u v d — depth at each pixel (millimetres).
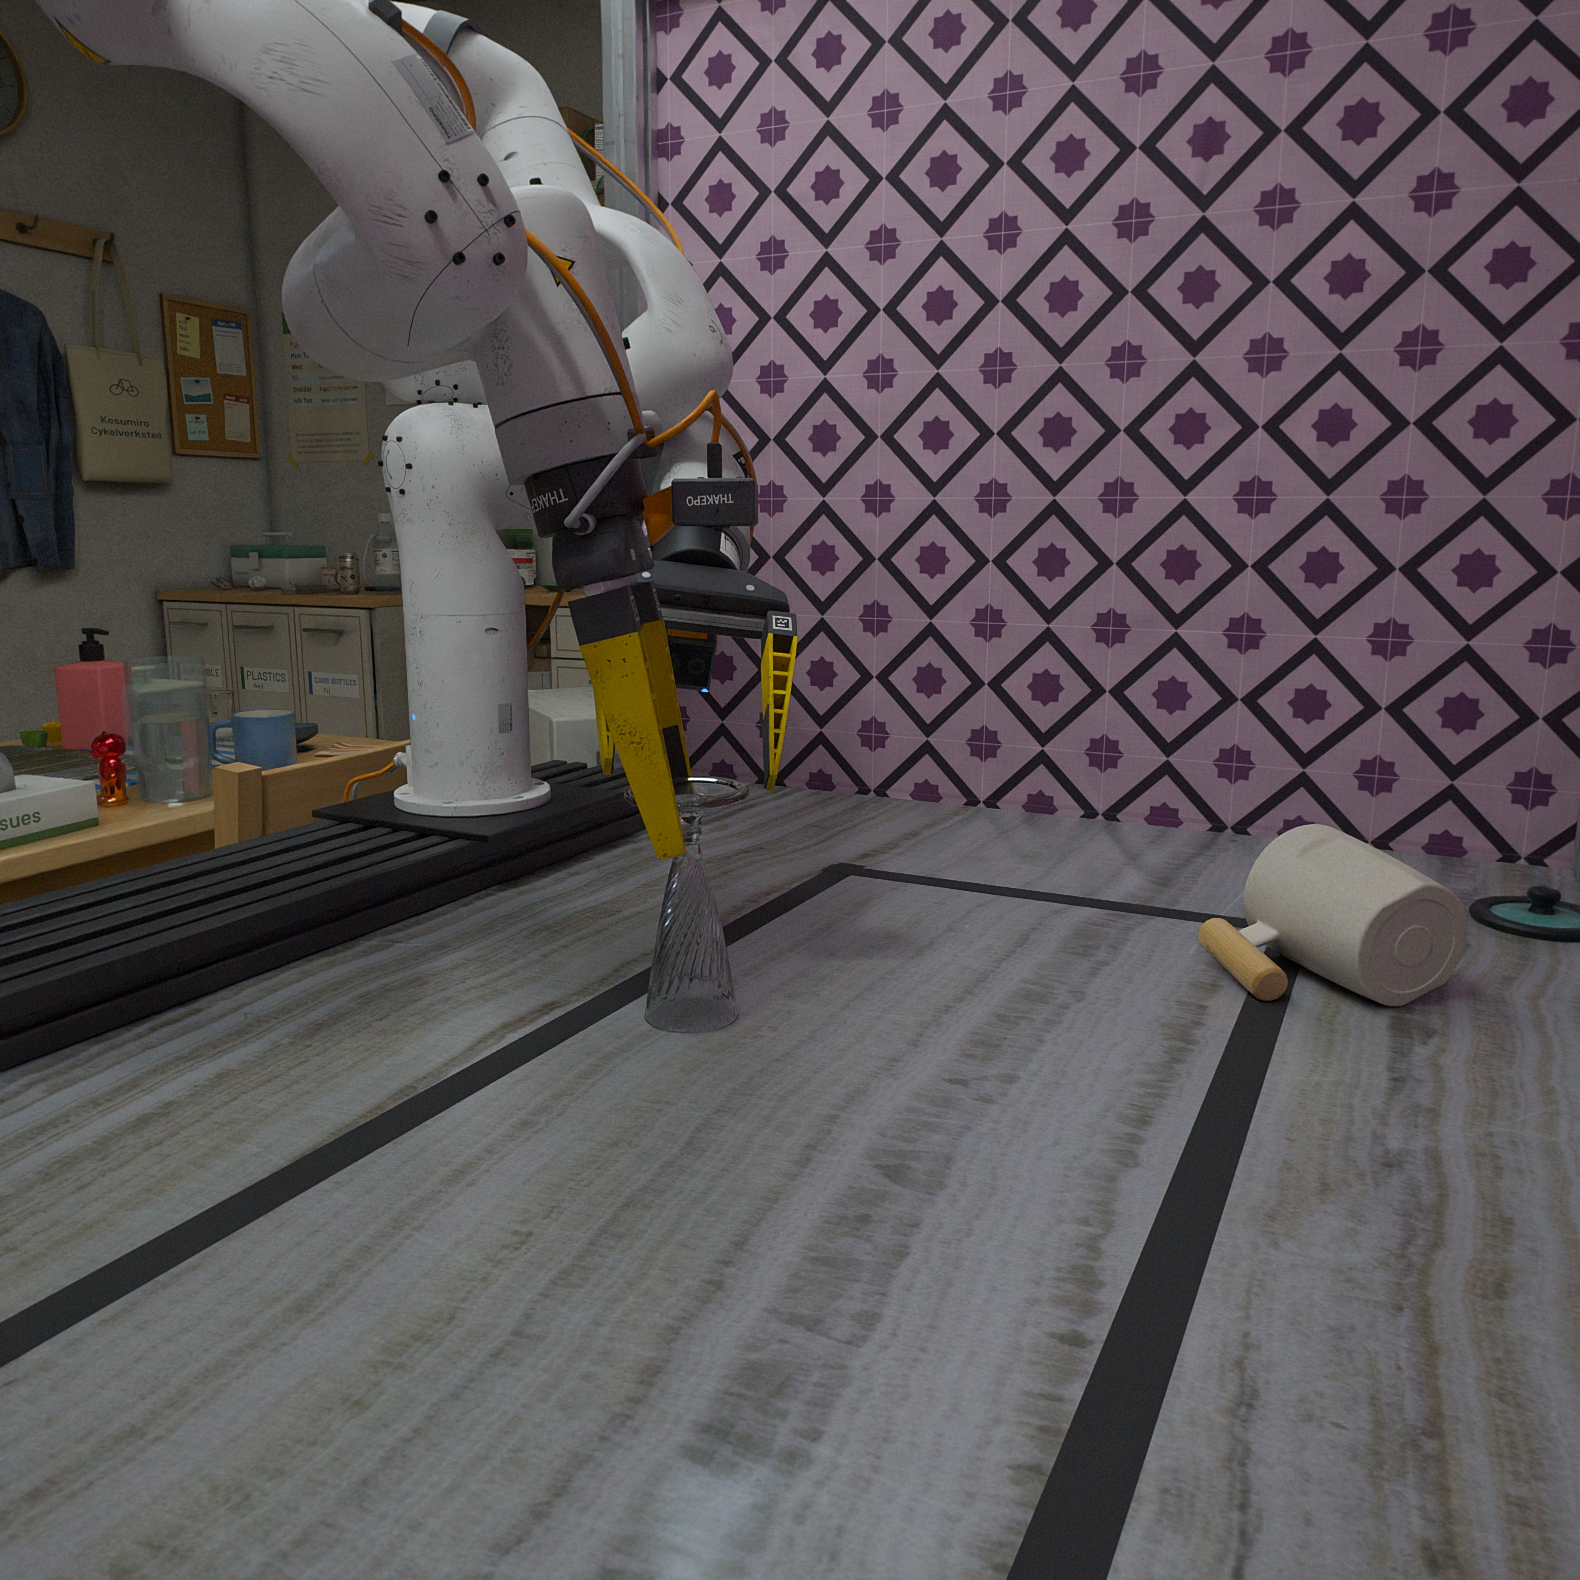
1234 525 1111
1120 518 1153
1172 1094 626
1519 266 984
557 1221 509
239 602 3405
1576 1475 374
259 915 778
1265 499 1096
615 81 1256
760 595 847
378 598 3238
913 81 1164
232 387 3701
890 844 1114
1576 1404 404
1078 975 792
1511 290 989
